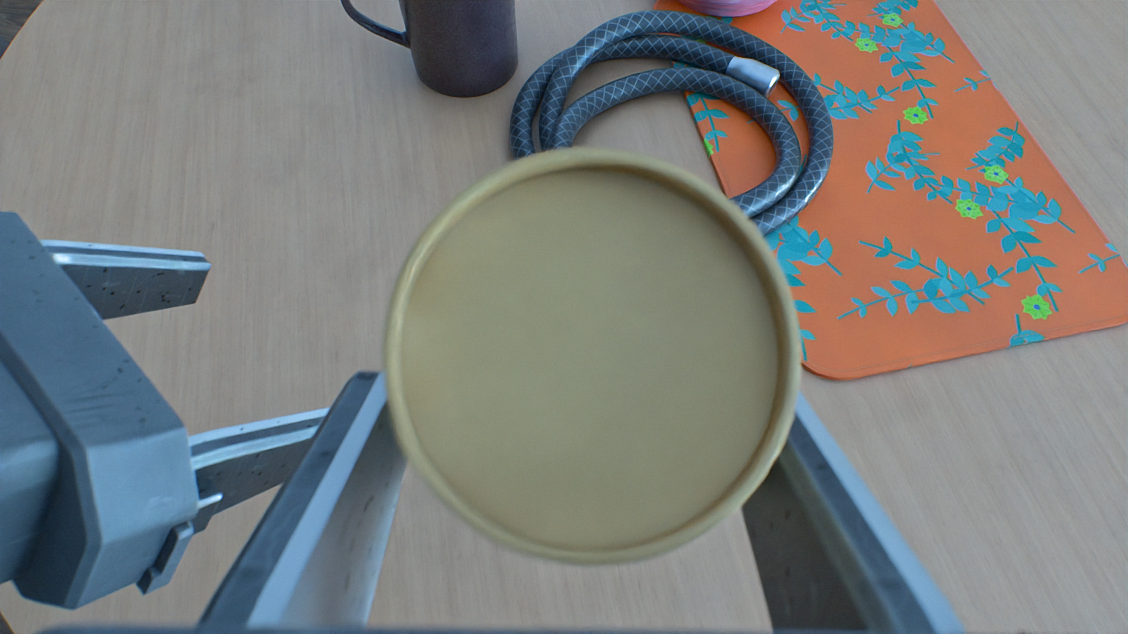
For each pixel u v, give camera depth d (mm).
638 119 482
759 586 330
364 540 94
